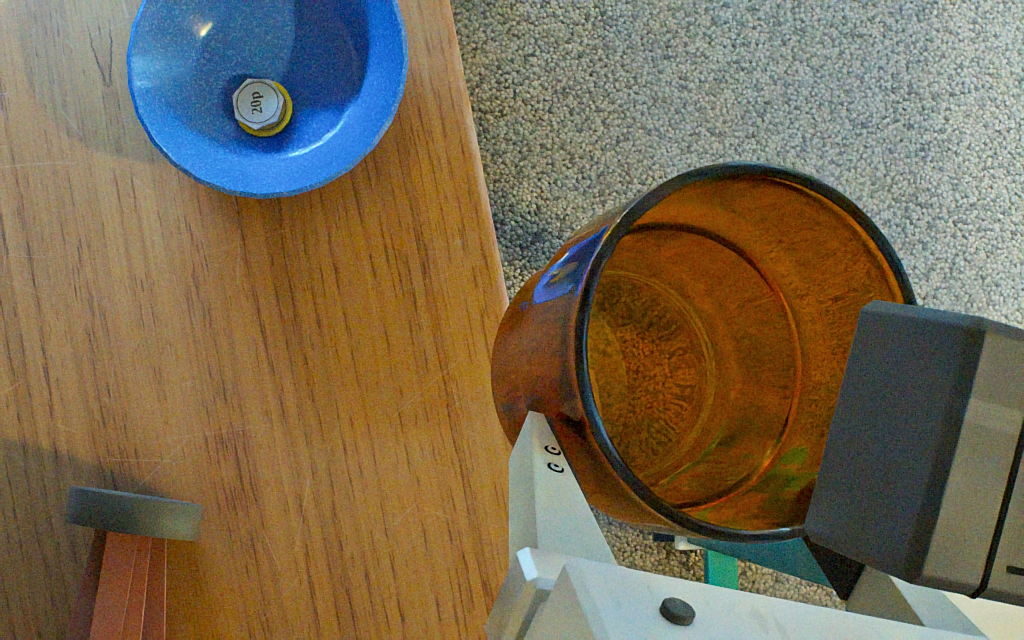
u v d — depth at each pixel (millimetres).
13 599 688
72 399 691
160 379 692
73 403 691
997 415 185
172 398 691
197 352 692
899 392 194
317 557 689
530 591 300
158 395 691
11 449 690
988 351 183
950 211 1502
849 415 203
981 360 183
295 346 693
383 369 692
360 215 695
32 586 688
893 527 189
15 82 697
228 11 693
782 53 1507
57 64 698
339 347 693
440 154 696
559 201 1501
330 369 692
